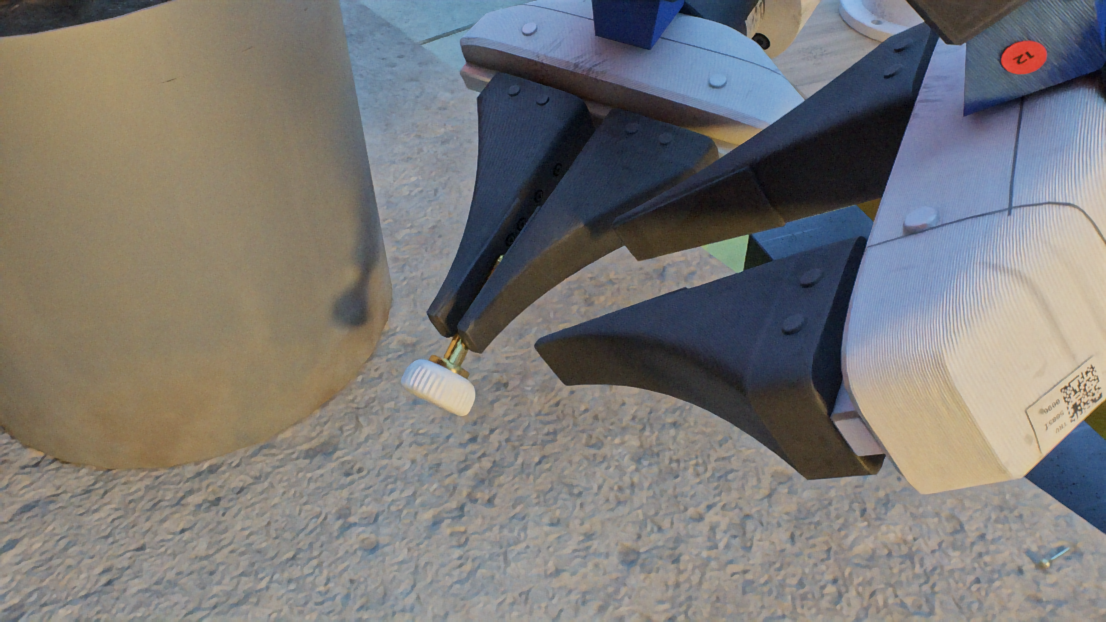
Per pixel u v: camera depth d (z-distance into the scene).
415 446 0.347
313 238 0.319
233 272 0.299
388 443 0.349
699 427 0.351
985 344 0.130
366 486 0.334
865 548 0.311
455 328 0.295
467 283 0.291
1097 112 0.144
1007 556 0.308
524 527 0.320
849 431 0.146
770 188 0.232
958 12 0.141
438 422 0.356
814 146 0.219
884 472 0.334
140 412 0.319
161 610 0.300
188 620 0.297
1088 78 0.151
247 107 0.274
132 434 0.326
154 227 0.275
